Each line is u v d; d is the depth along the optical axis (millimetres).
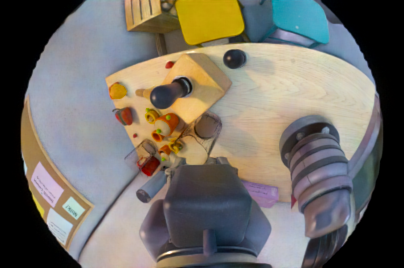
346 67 143
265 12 549
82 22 248
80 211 402
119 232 482
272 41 678
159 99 174
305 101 261
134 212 606
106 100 595
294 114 294
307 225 138
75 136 439
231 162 488
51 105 283
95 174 552
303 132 268
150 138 589
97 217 511
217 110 378
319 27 233
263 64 256
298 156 247
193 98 262
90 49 404
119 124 706
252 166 462
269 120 334
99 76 517
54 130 318
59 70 274
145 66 367
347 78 159
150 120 459
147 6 432
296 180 216
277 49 221
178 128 481
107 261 288
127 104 508
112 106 641
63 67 291
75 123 434
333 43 413
